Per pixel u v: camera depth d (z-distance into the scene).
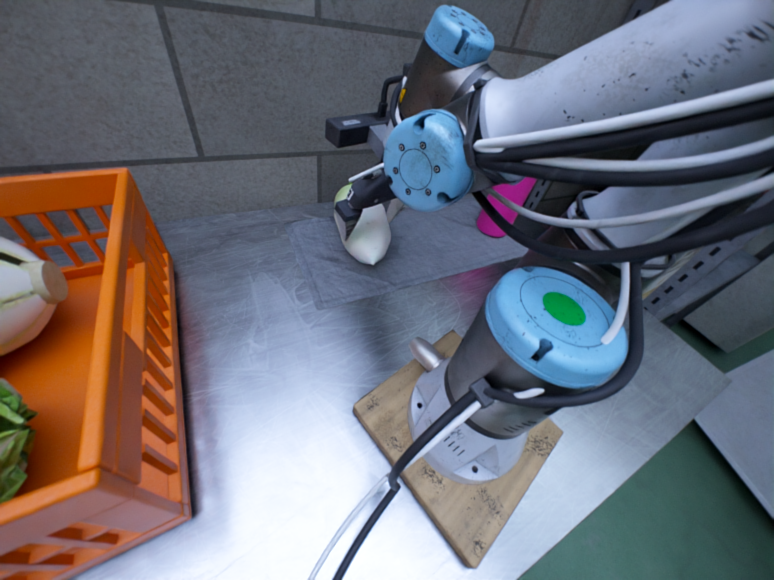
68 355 0.320
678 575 0.983
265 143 0.515
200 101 0.435
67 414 0.282
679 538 1.061
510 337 0.181
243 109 0.466
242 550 0.247
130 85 0.389
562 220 0.172
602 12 0.624
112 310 0.213
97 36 0.347
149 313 0.291
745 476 1.170
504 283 0.203
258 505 0.269
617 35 0.128
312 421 0.328
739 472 1.188
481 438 0.252
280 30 0.419
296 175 0.581
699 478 1.226
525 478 0.304
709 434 1.289
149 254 0.357
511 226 0.211
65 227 0.468
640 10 0.619
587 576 0.949
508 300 0.191
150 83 0.397
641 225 0.216
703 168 0.116
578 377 0.169
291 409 0.333
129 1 0.339
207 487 0.272
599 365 0.166
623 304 0.190
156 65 0.387
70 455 0.260
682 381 0.448
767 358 1.115
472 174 0.189
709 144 0.176
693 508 1.140
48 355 0.316
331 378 0.366
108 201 0.347
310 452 0.306
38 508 0.135
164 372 0.308
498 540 0.279
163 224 0.511
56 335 0.333
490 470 0.282
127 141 0.429
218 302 0.417
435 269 0.539
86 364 0.317
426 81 0.276
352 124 0.367
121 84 0.385
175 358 0.328
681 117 0.104
